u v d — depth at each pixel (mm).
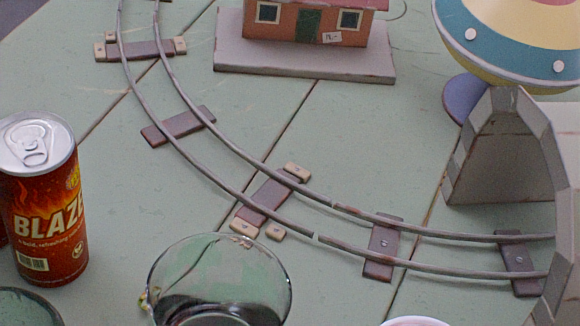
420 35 768
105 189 580
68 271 506
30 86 648
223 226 569
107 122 629
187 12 747
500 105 511
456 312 541
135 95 656
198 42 717
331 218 587
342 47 722
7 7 1714
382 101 690
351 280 549
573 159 449
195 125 632
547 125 450
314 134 649
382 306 537
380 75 699
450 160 600
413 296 546
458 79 715
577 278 449
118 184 585
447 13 611
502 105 508
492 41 581
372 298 541
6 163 433
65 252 490
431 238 585
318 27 705
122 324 502
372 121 670
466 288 556
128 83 666
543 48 573
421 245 579
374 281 551
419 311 537
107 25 718
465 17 596
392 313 534
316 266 554
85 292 515
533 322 471
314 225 581
